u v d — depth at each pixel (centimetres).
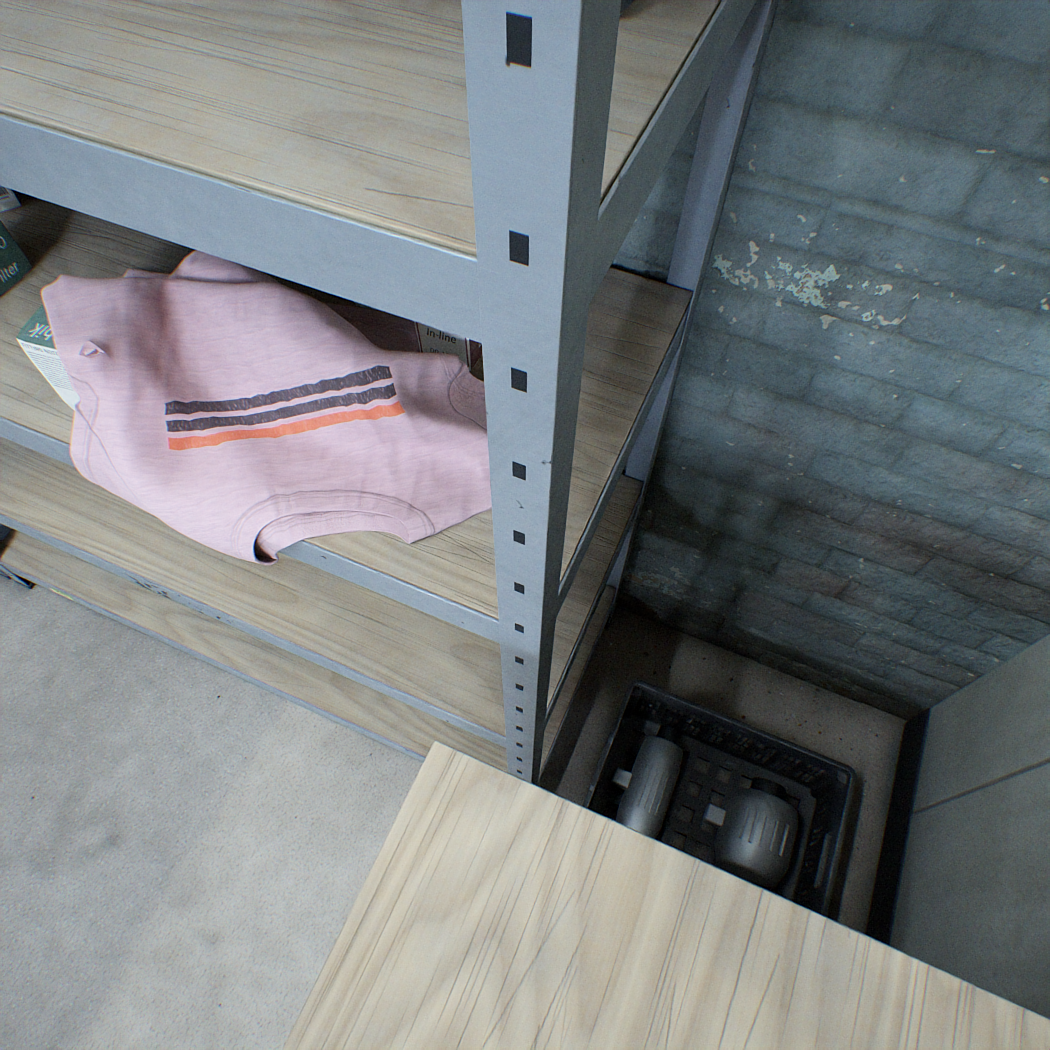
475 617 65.2
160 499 70.2
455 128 35.2
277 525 68.3
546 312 31.5
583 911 51.2
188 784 142.7
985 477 89.6
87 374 66.1
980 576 104.4
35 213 90.3
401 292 34.6
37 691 151.8
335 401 68.5
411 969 49.6
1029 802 97.4
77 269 85.5
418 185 33.2
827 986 49.0
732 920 50.9
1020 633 111.0
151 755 145.4
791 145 67.9
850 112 63.8
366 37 39.2
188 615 146.8
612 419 74.5
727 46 46.3
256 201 33.6
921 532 102.0
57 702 150.7
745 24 60.3
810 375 88.3
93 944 129.6
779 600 131.6
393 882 52.2
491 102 24.7
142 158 34.6
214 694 151.3
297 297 67.8
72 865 135.8
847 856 136.0
